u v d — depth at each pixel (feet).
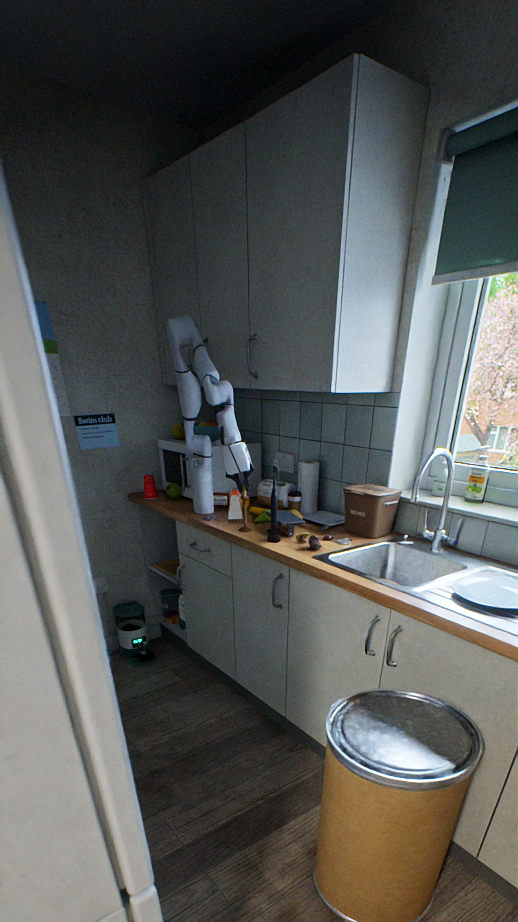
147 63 5.878
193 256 6.755
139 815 2.436
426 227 5.315
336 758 4.232
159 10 5.082
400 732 4.373
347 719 4.531
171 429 8.881
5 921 2.203
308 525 7.130
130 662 9.672
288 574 6.122
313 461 7.477
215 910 5.223
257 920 5.131
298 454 7.853
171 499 8.526
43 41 5.611
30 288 6.892
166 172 6.640
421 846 4.332
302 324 5.685
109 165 6.875
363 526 6.555
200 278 6.789
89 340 7.547
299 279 5.516
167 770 7.077
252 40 5.452
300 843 5.993
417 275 5.509
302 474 7.405
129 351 7.934
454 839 5.389
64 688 1.910
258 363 6.454
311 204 5.111
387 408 6.313
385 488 6.545
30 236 6.683
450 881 5.553
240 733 7.830
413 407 6.351
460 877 5.598
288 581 6.171
